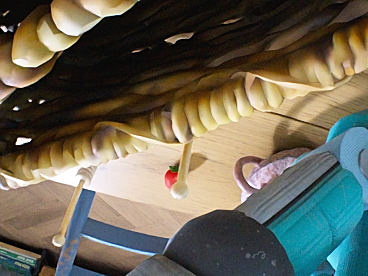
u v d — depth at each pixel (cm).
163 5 19.8
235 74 14.9
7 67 9.8
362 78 23.5
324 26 14.1
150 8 20.1
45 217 195.9
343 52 11.4
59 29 8.9
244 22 19.9
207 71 17.8
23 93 21.6
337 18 13.4
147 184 37.5
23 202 187.4
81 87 22.0
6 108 20.8
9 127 20.3
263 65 14.1
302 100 26.3
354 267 5.3
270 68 13.5
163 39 22.4
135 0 8.9
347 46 11.3
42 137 18.7
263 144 30.5
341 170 5.2
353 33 11.0
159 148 33.0
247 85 13.9
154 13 20.3
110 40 22.6
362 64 11.3
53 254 237.5
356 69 11.6
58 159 17.0
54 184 167.6
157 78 18.9
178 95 17.1
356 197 5.0
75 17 8.2
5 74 9.9
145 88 18.9
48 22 8.8
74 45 23.8
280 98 13.6
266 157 31.7
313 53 12.3
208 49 19.8
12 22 22.2
